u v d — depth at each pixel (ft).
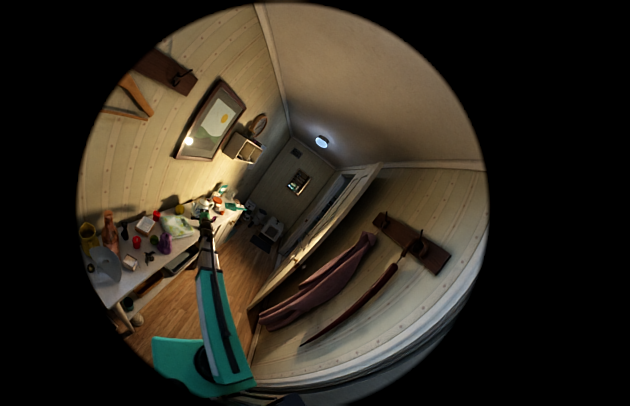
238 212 5.460
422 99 1.020
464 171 1.015
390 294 1.461
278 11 0.792
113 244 0.948
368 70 1.317
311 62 1.901
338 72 1.795
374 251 2.376
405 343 0.722
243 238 8.551
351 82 1.852
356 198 3.211
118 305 0.835
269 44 1.677
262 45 1.633
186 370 0.598
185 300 3.355
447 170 1.411
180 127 1.844
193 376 0.579
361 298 1.723
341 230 4.154
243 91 2.512
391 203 2.691
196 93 1.594
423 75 0.678
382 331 1.129
